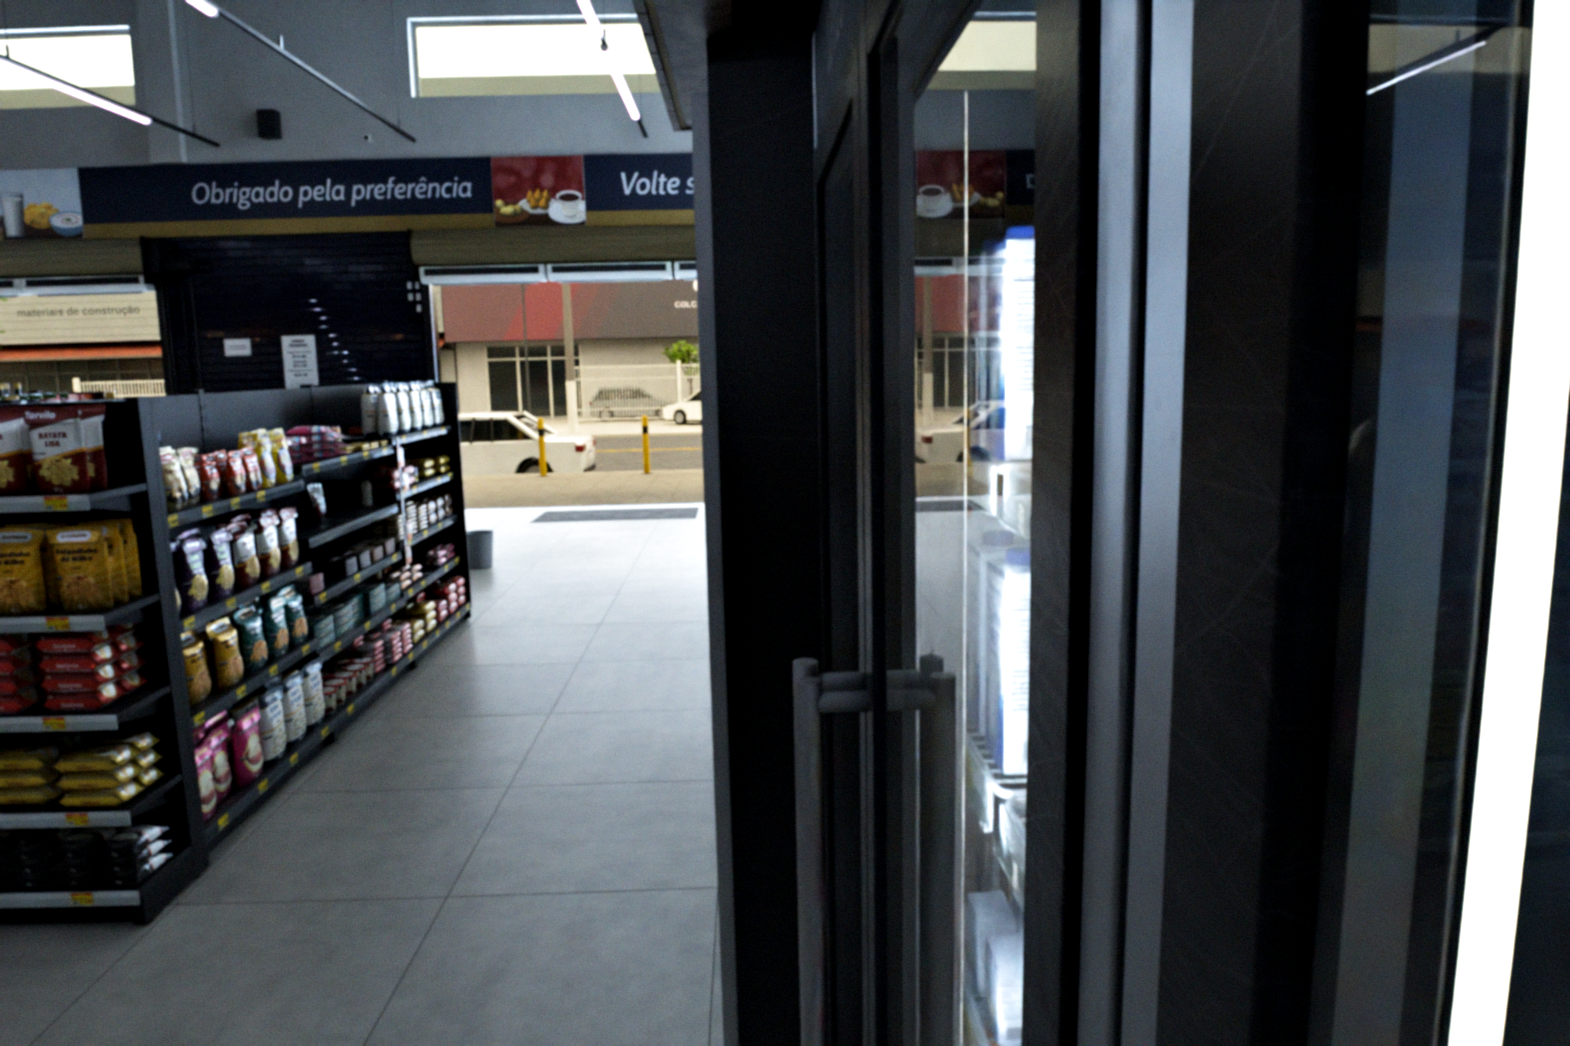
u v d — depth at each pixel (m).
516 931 2.999
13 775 2.989
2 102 12.872
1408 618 0.172
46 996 2.688
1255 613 0.189
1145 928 0.258
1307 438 0.175
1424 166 0.161
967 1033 1.030
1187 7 0.218
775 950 1.702
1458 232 0.163
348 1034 2.532
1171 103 0.229
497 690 5.276
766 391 1.552
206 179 11.349
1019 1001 0.972
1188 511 0.217
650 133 11.542
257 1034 2.532
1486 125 0.168
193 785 3.324
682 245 11.362
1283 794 0.185
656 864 3.395
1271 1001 0.191
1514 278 0.199
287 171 11.377
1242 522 0.193
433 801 3.923
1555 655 0.220
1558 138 0.194
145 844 3.073
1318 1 0.164
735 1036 1.849
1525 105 0.194
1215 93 0.198
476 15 11.268
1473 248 0.171
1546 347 0.200
